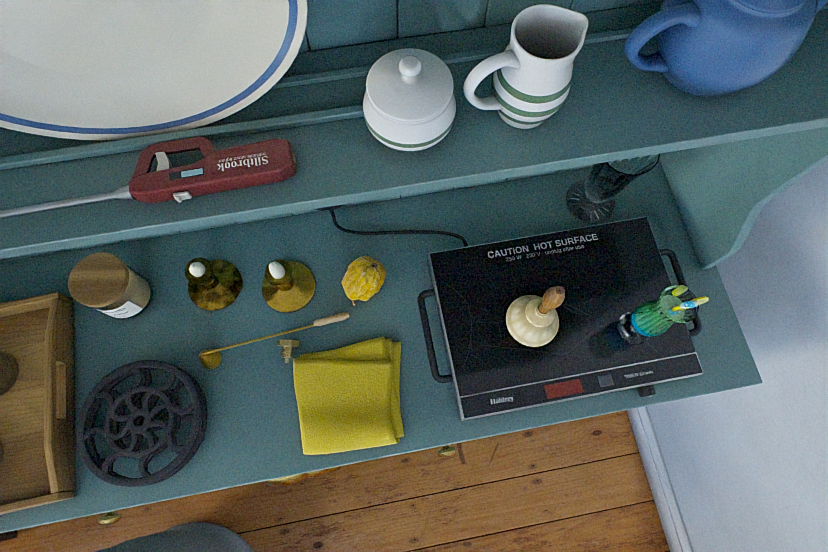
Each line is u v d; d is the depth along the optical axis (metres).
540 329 0.757
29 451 0.764
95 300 0.750
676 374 0.780
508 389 0.770
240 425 0.788
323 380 0.797
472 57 0.546
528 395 0.768
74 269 0.765
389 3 0.515
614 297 0.817
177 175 0.477
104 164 0.505
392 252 0.882
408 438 0.785
